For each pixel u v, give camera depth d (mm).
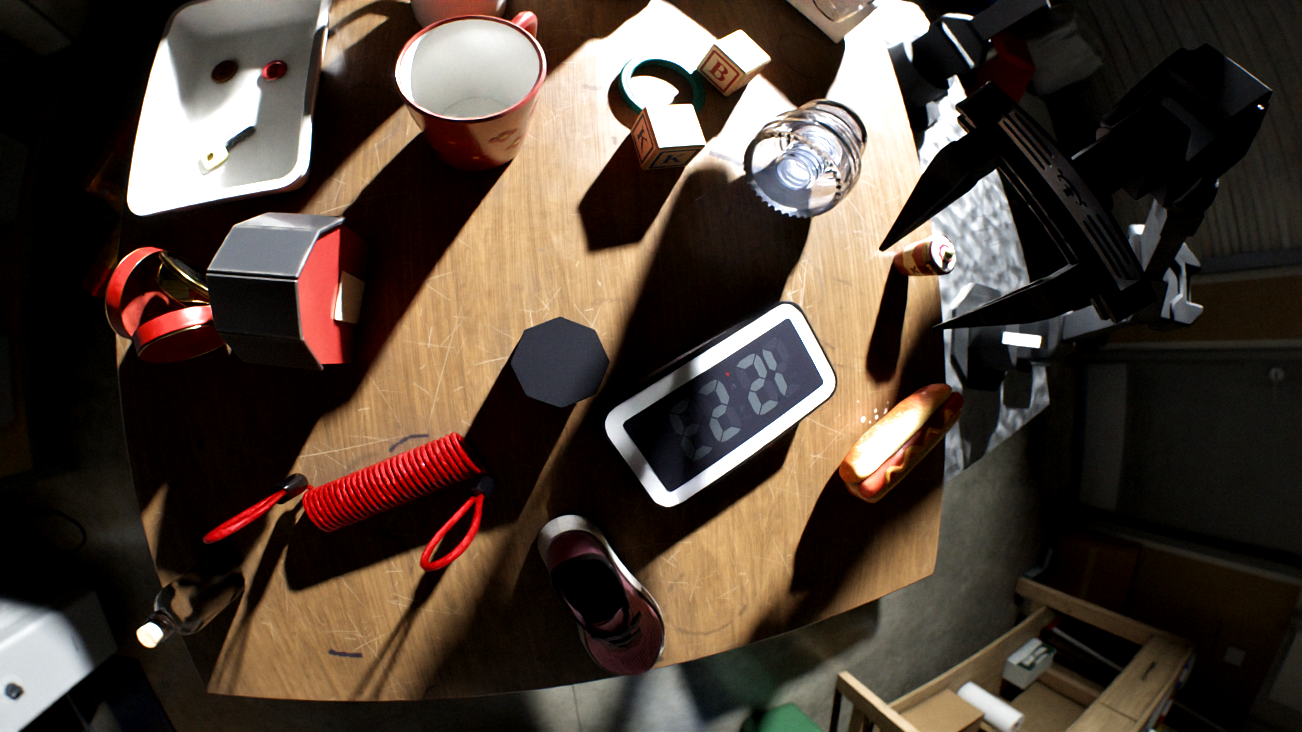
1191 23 730
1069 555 1568
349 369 277
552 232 311
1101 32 1127
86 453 740
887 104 394
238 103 246
